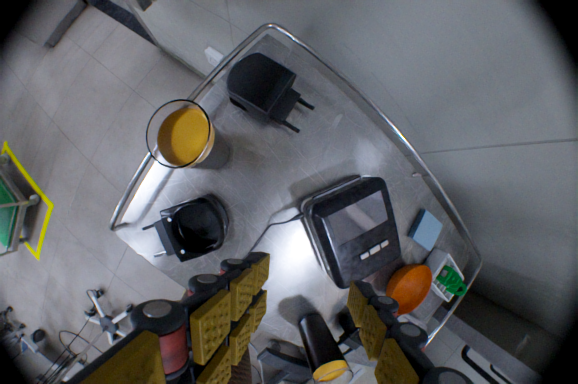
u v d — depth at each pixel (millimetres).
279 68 227
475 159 258
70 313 964
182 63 960
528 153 157
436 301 398
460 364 639
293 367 1070
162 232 233
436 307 403
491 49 115
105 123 924
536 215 201
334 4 205
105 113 915
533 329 429
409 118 319
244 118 278
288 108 260
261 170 290
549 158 131
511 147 178
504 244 338
